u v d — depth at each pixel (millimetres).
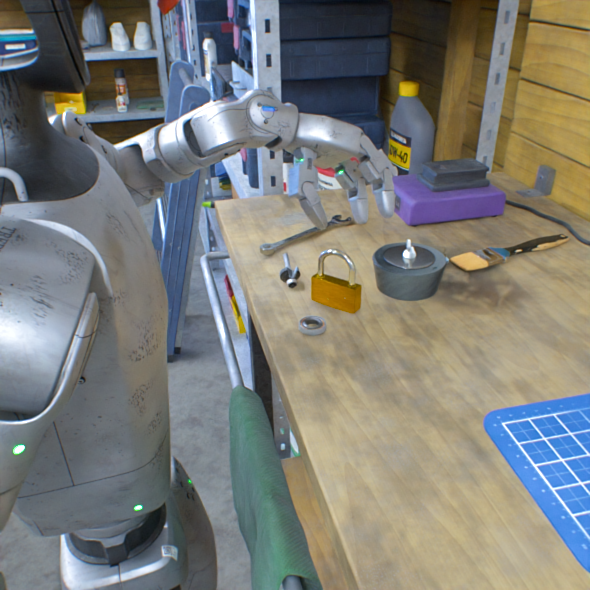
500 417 529
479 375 585
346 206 968
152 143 653
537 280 750
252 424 579
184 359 2063
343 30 1151
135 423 403
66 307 279
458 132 1336
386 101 1744
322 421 529
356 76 1206
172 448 1696
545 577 397
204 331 2213
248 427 573
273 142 701
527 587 391
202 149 632
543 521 436
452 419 531
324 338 642
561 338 639
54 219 323
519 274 764
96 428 391
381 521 437
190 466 1637
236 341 2070
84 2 3400
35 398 275
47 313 272
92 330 288
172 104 2016
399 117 1156
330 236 868
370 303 704
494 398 555
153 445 430
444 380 579
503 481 469
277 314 684
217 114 612
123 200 405
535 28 985
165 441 457
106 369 368
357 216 751
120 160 618
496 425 520
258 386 1154
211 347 2124
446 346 628
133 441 410
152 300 392
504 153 1198
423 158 1152
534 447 497
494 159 1236
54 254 302
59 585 1333
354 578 400
